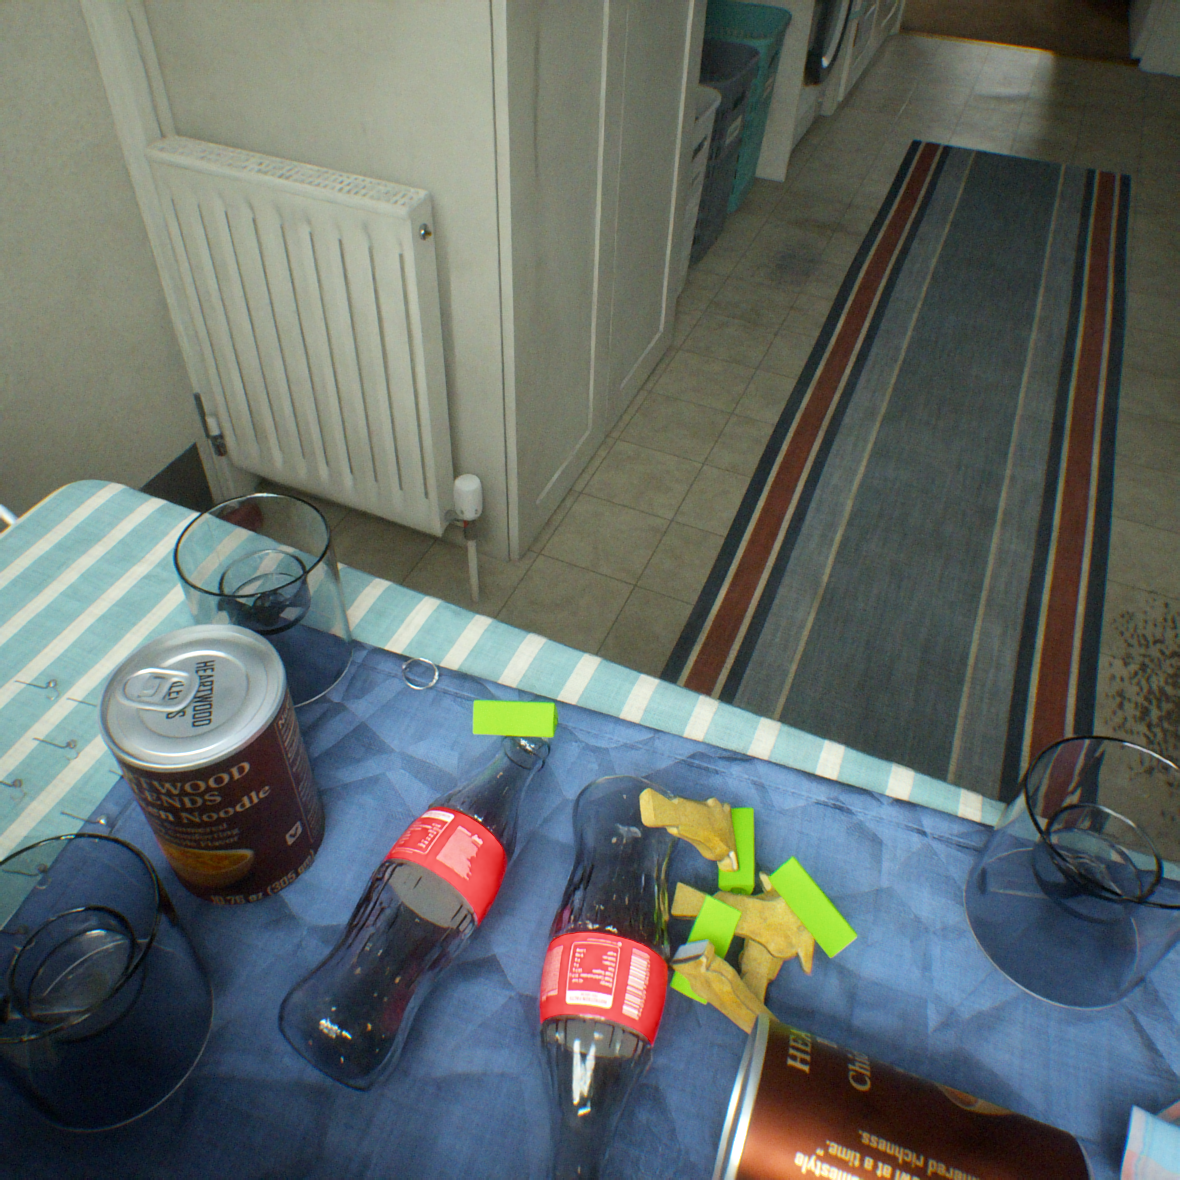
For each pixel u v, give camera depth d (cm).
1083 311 260.1
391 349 148.7
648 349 229.1
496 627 59.9
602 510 202.3
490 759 52.7
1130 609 183.6
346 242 139.4
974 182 317.3
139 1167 39.0
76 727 54.4
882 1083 34.9
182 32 146.1
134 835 49.4
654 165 195.9
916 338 249.8
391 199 134.2
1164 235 292.6
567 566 190.5
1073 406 229.2
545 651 58.5
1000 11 451.5
